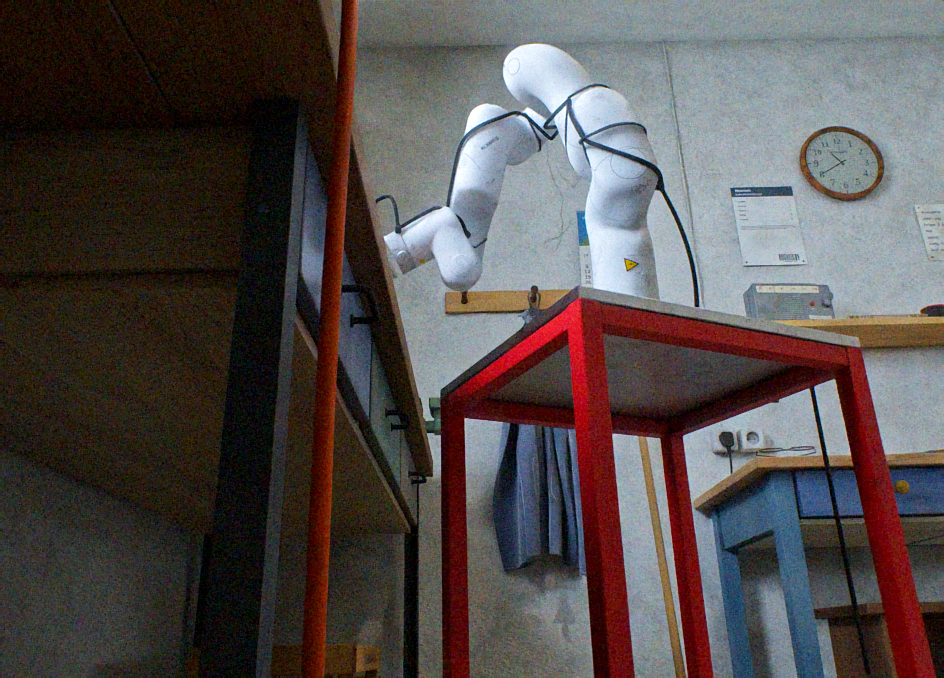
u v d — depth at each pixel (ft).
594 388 2.752
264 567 1.826
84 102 2.330
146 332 2.560
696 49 9.551
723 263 8.440
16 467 4.318
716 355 3.482
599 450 2.667
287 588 7.184
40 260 2.271
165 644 6.330
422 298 8.291
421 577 7.216
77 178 2.377
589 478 2.641
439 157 8.971
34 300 2.315
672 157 8.960
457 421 3.875
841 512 5.705
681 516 4.235
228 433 1.947
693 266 3.788
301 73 2.236
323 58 2.181
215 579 1.815
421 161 8.951
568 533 7.245
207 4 1.992
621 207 3.794
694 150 8.993
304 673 1.297
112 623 5.422
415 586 6.917
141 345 2.665
